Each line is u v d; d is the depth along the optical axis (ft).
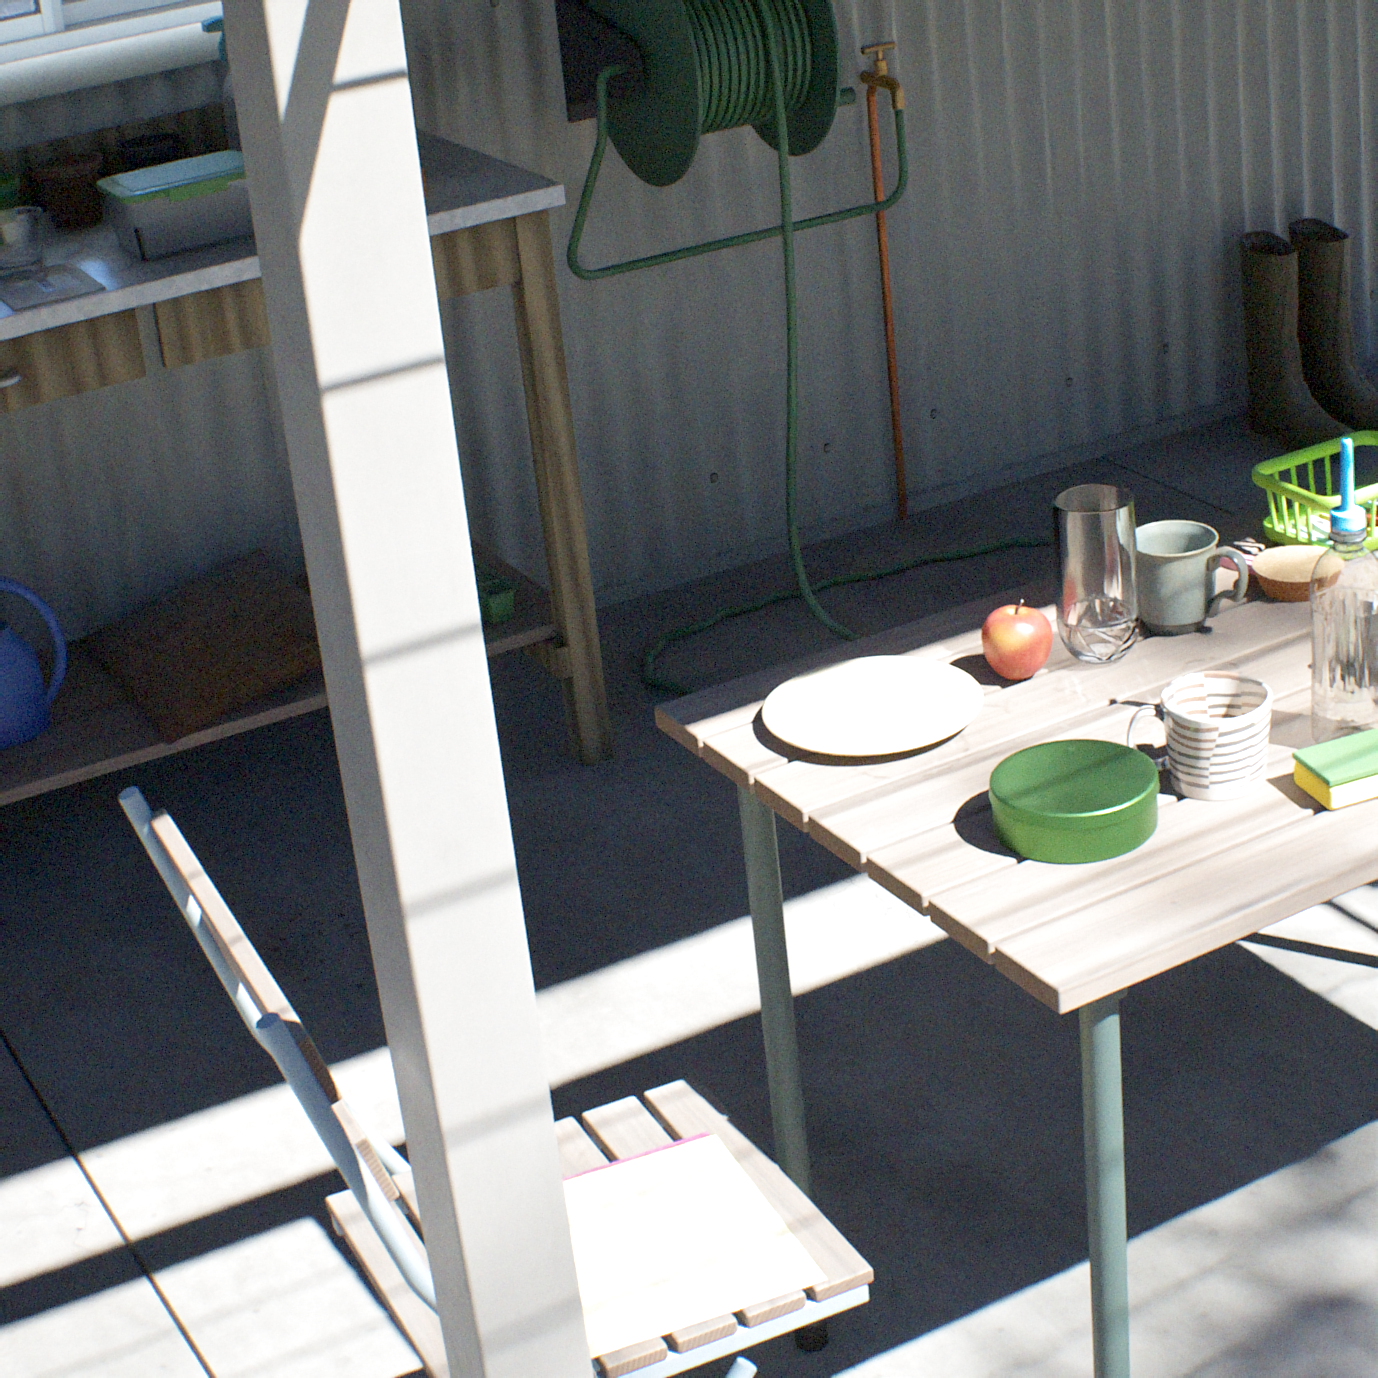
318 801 13.182
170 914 12.216
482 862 5.107
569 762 13.347
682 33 12.965
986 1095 10.285
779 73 13.349
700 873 12.163
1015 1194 9.664
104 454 13.449
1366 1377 8.497
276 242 4.675
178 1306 9.429
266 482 13.908
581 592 12.979
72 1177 10.253
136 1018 11.363
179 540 13.752
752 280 15.076
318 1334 9.226
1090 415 16.562
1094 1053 6.720
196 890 6.507
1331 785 7.062
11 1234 9.912
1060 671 8.086
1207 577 8.182
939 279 15.722
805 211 15.181
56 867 12.745
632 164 13.827
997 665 7.997
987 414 16.159
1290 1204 9.427
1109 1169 6.846
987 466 16.279
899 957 11.316
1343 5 16.745
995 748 7.648
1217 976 10.922
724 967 11.371
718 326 15.043
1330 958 10.958
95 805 13.346
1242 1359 8.658
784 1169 8.665
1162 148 16.328
